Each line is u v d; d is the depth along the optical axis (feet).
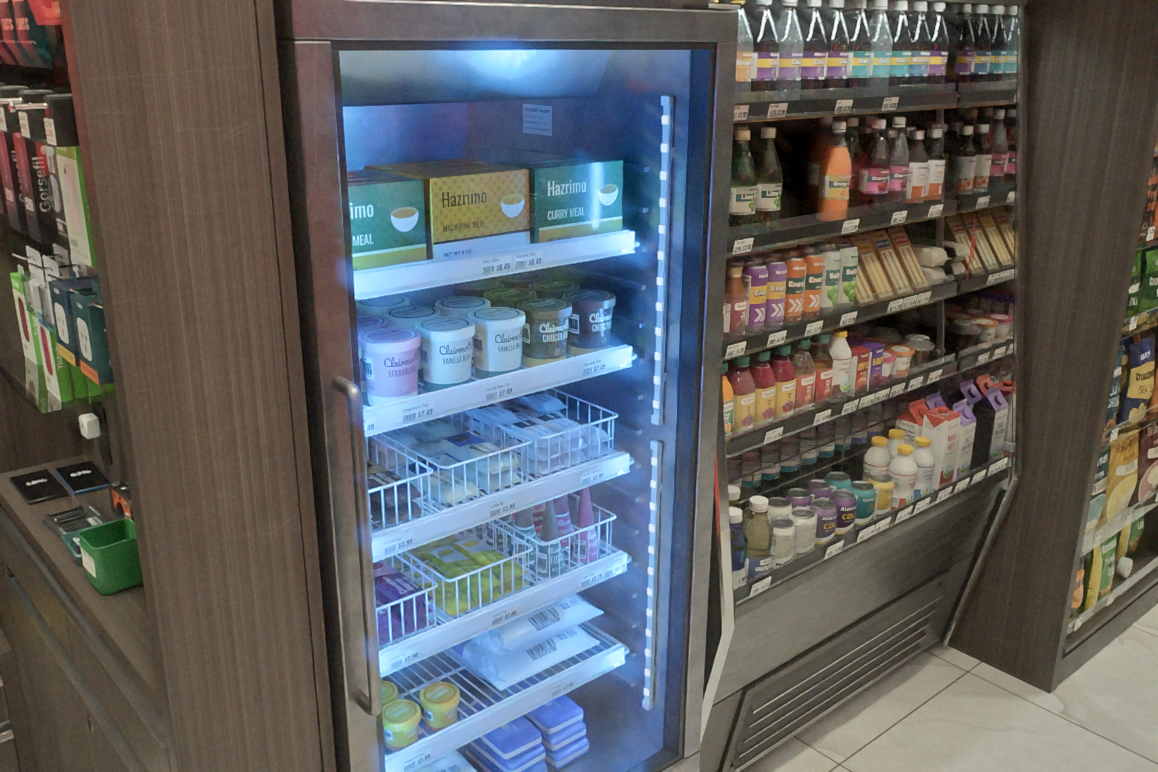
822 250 7.858
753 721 7.687
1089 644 9.794
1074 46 8.088
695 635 6.487
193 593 4.256
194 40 3.717
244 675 4.515
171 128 3.740
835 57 7.608
